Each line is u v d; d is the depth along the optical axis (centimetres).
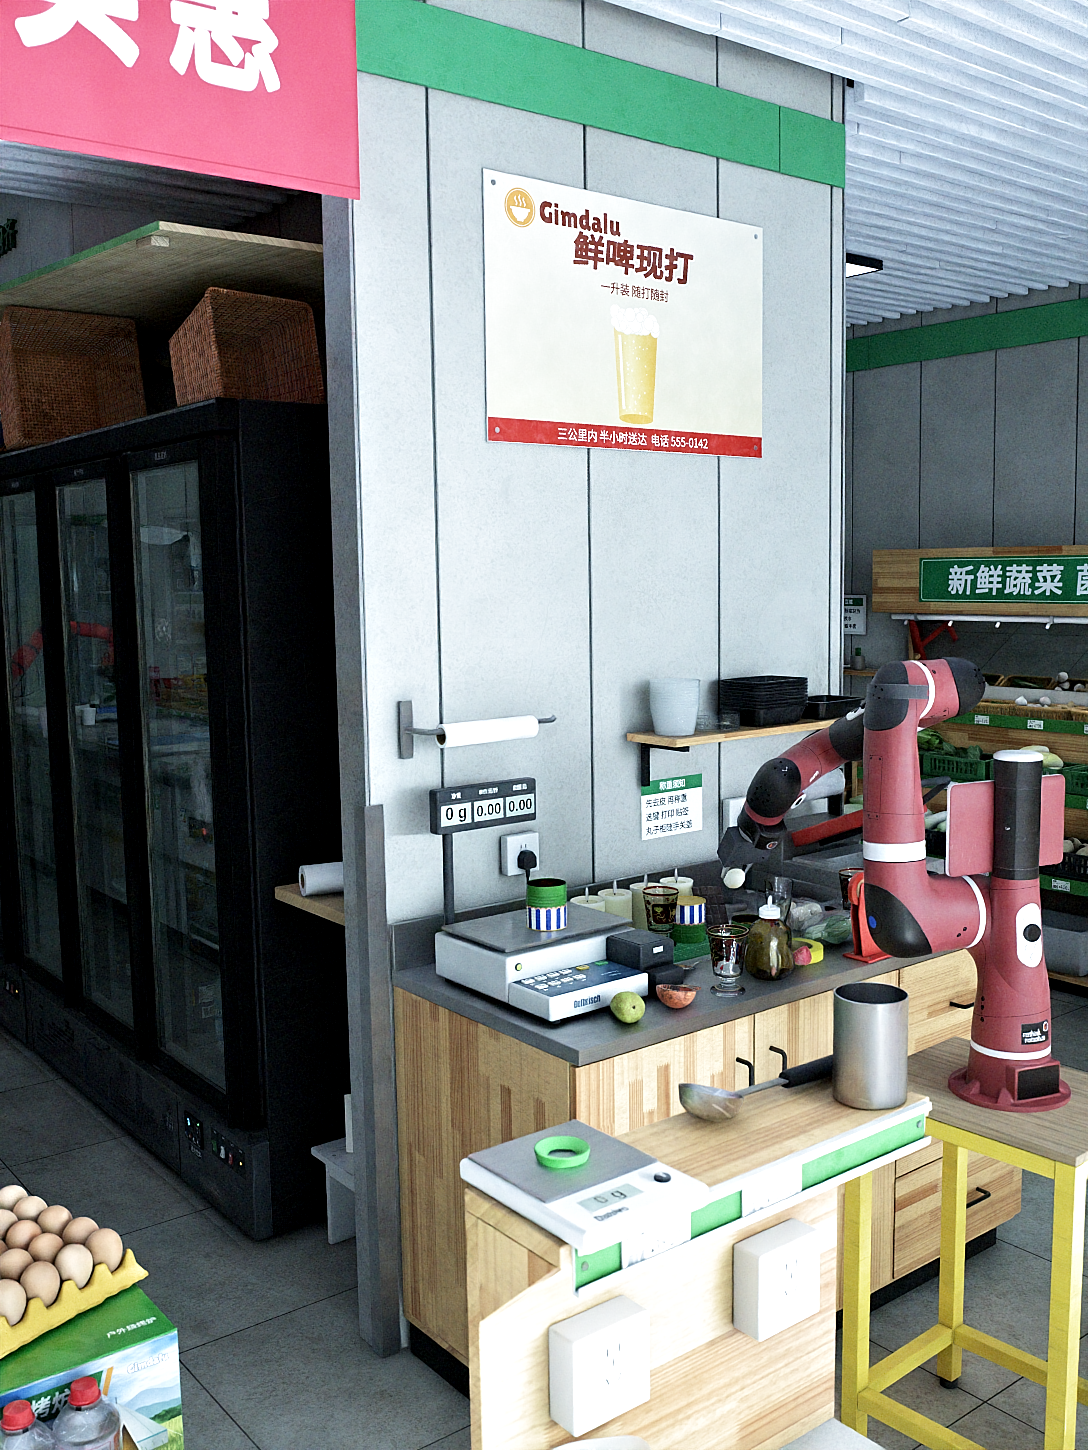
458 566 284.1
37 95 210.1
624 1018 243.5
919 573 610.7
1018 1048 232.9
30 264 469.4
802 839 331.3
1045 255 523.0
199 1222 350.2
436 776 284.9
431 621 281.1
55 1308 151.4
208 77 226.9
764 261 332.5
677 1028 246.6
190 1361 287.5
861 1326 249.5
